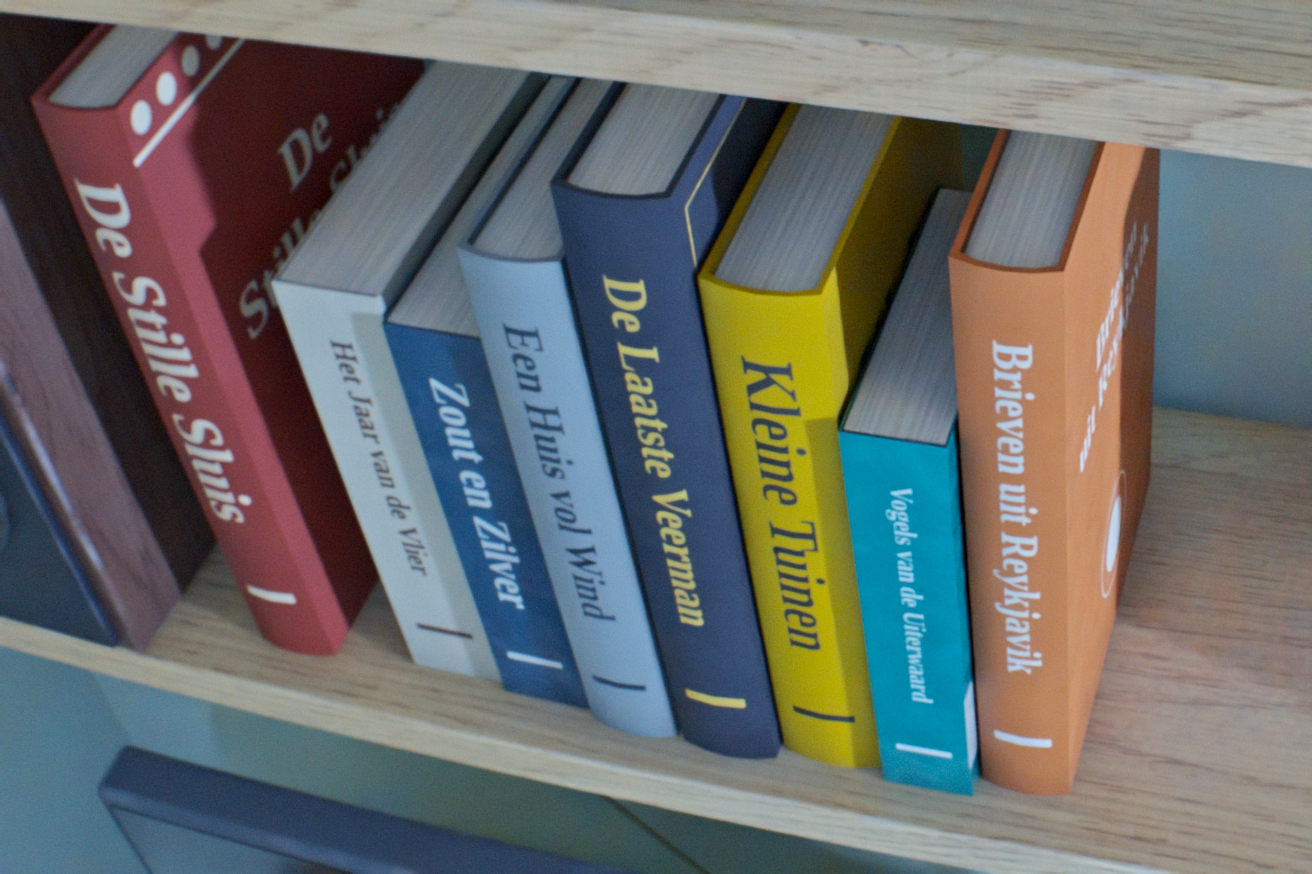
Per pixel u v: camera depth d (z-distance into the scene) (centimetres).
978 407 57.5
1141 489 79.2
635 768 71.2
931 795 70.4
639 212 53.9
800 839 118.9
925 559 61.7
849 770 71.2
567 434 61.2
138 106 57.8
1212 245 80.2
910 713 67.6
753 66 47.6
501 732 72.2
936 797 70.4
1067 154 57.8
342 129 70.4
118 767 86.0
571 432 61.1
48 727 122.3
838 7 47.4
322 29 49.7
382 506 67.9
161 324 62.7
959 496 60.9
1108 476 68.6
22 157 63.3
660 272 55.5
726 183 58.2
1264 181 77.5
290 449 69.7
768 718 69.9
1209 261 80.8
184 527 76.2
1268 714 73.1
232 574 77.7
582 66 48.7
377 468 66.5
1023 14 47.1
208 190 62.3
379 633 75.6
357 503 68.2
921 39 46.4
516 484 64.6
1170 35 46.5
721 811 71.5
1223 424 84.2
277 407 68.4
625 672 69.6
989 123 47.3
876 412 59.2
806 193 59.5
